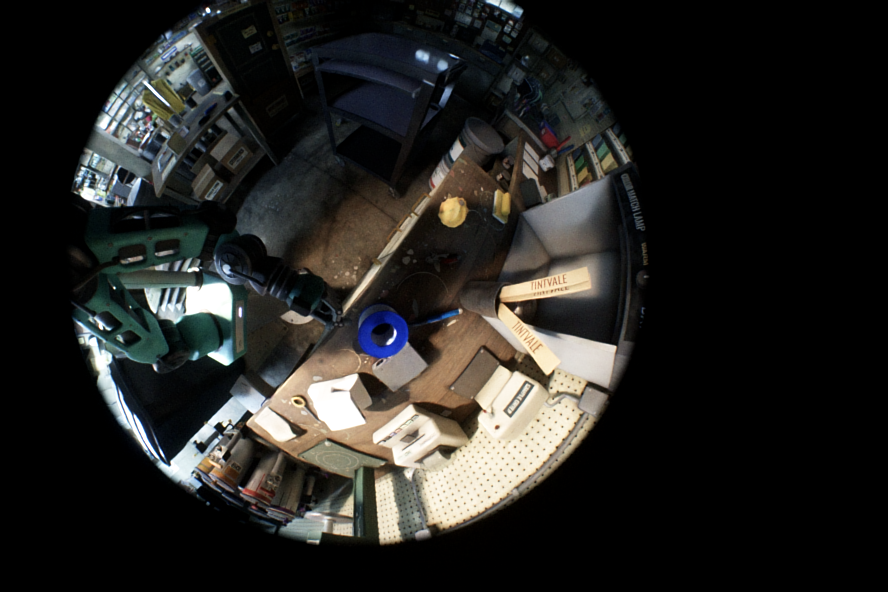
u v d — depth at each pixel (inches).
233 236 8.11
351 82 64.37
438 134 57.95
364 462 10.73
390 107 28.82
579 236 8.13
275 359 45.92
